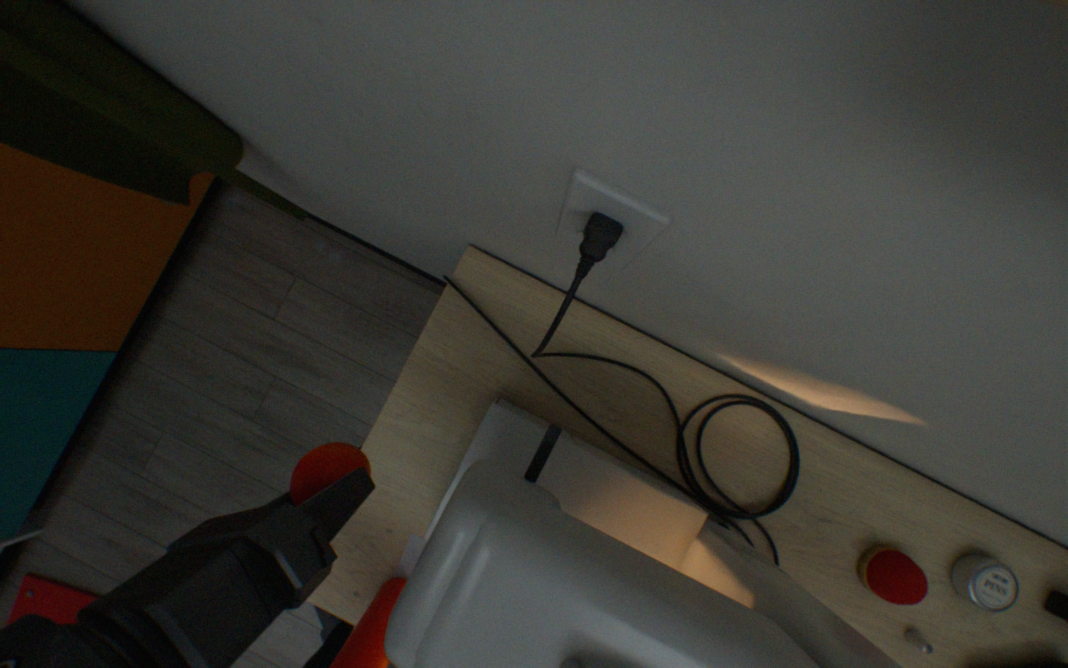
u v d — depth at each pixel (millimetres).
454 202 376
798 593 316
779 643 228
